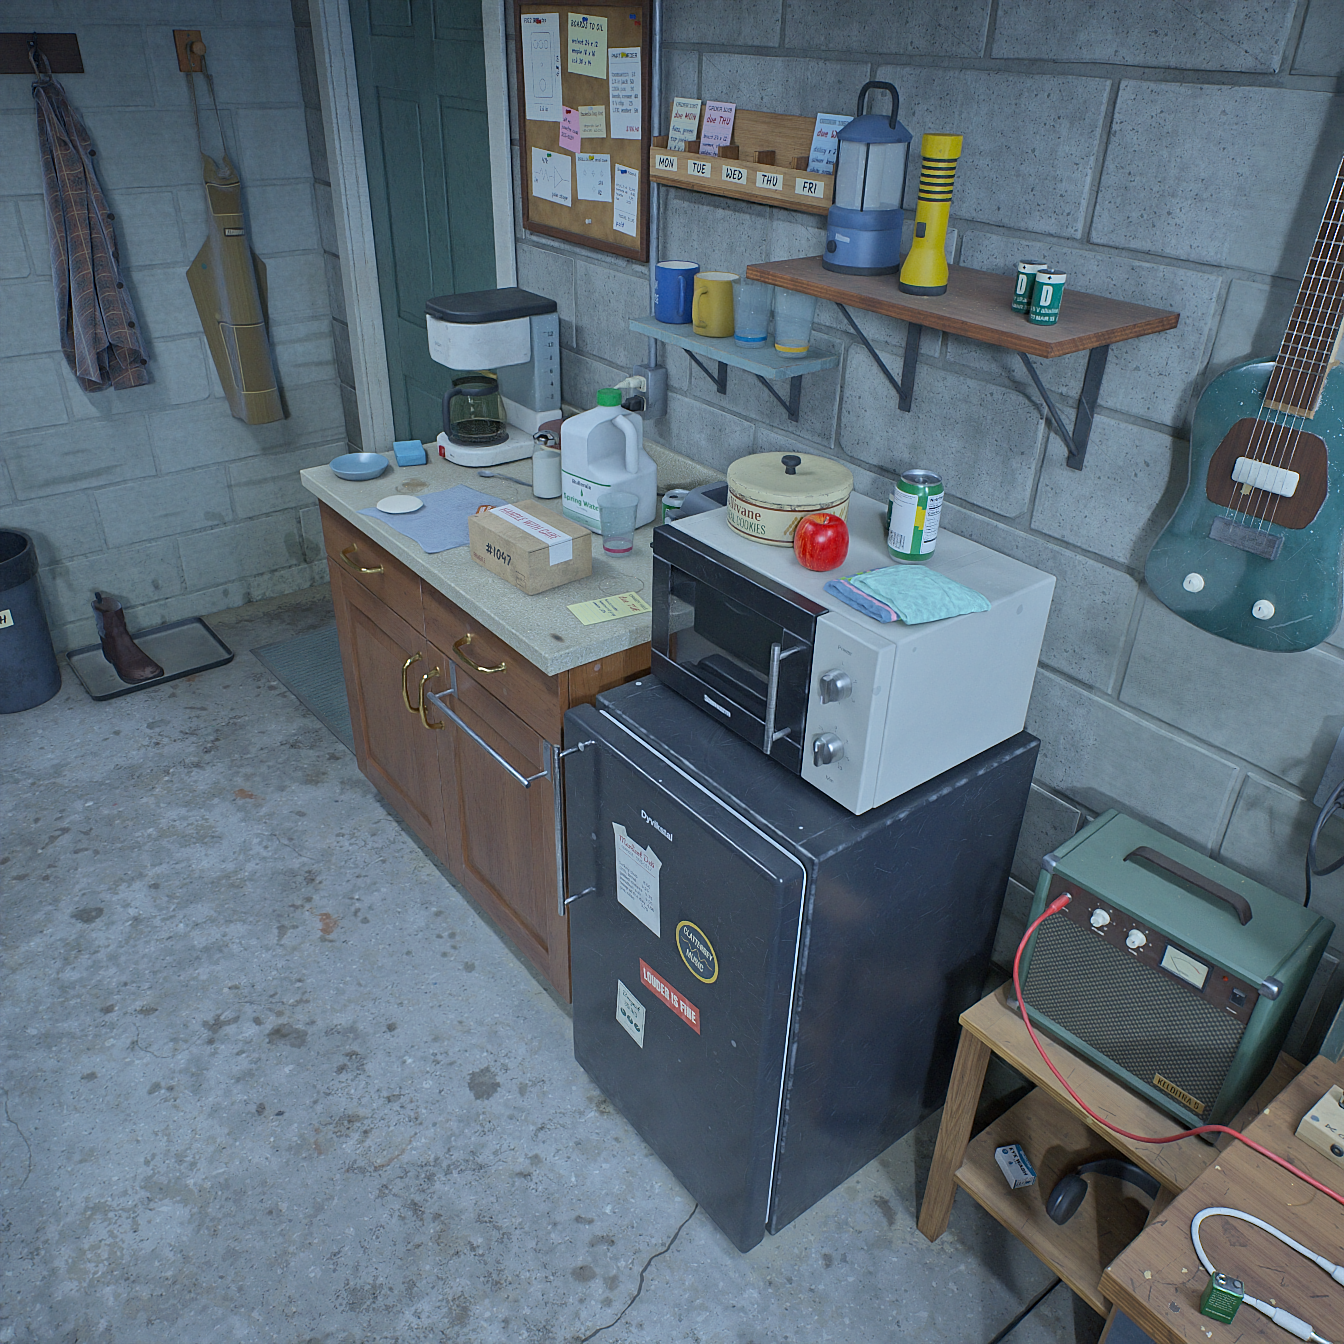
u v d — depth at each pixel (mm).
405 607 2224
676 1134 1855
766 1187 1737
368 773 2759
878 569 1517
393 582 2235
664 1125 1883
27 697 3187
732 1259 1837
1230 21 1252
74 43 2843
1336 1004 1508
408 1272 1806
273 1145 2002
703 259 2073
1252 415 1288
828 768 1496
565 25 2163
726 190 1895
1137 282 1427
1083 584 1627
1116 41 1358
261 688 3333
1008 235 1559
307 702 3263
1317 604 1289
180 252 3216
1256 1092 1516
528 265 2552
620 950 1814
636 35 2012
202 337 3354
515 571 1923
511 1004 2297
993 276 1562
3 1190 1915
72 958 2381
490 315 2284
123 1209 1890
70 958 2381
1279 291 1296
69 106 2819
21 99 2842
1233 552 1351
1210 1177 1133
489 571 1993
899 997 1745
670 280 1988
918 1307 1775
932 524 1522
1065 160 1455
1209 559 1377
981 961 1885
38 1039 2194
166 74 3012
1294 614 1313
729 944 1530
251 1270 1804
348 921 2495
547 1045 2208
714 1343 1720
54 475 3259
